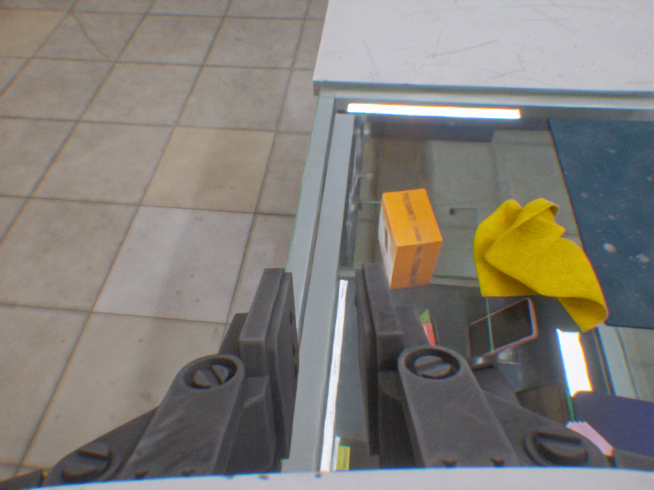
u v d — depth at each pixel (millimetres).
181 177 1809
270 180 1781
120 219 1695
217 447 63
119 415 1281
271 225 1651
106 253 1607
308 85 2123
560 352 828
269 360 88
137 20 2512
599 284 400
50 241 1647
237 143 1912
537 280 376
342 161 516
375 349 87
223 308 1463
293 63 2230
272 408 90
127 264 1576
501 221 437
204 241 1621
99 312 1473
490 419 65
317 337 393
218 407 71
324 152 525
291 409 105
